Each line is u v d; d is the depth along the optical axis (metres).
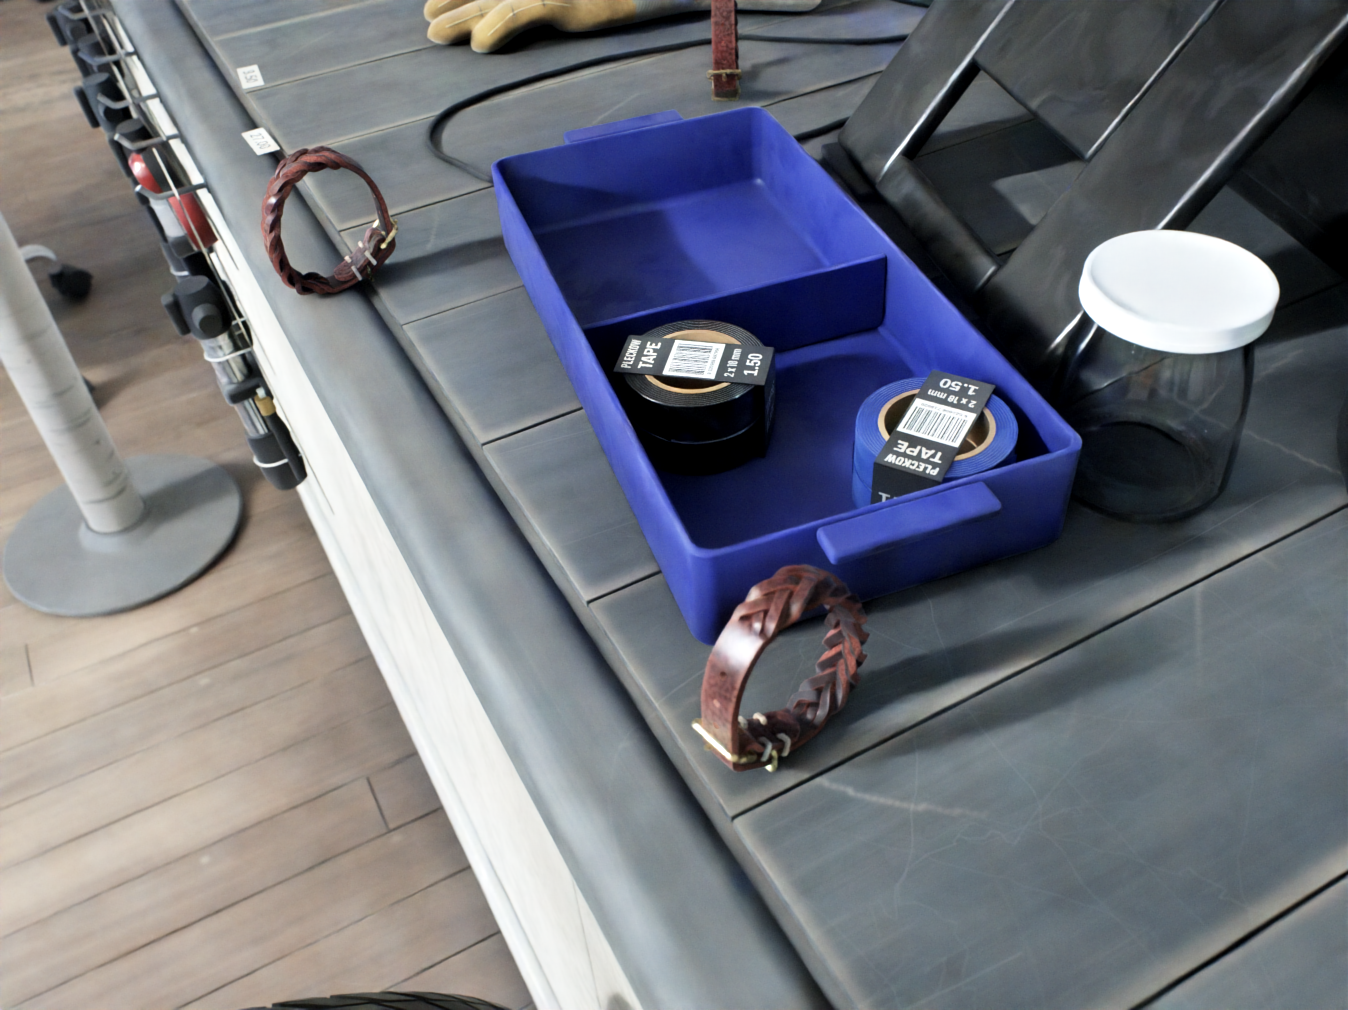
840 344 0.524
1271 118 0.434
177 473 1.845
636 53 0.769
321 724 1.498
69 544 1.736
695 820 0.360
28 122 2.850
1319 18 0.425
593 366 0.452
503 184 0.559
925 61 0.603
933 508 0.385
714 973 0.324
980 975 0.320
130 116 0.996
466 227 0.624
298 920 1.306
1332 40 0.420
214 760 1.467
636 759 0.376
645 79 0.746
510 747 0.403
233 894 1.332
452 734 1.084
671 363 0.460
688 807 0.364
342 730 1.490
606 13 0.781
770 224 0.602
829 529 0.381
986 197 0.618
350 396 0.524
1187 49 0.469
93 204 2.533
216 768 1.458
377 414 0.512
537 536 0.458
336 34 0.825
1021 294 0.504
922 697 0.388
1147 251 0.417
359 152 0.693
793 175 0.585
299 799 1.419
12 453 1.929
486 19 0.774
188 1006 1.241
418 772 1.438
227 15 0.863
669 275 0.572
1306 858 0.340
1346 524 0.434
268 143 0.706
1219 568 0.423
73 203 2.541
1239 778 0.360
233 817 1.406
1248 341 0.389
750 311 0.502
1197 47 0.466
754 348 0.464
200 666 1.578
